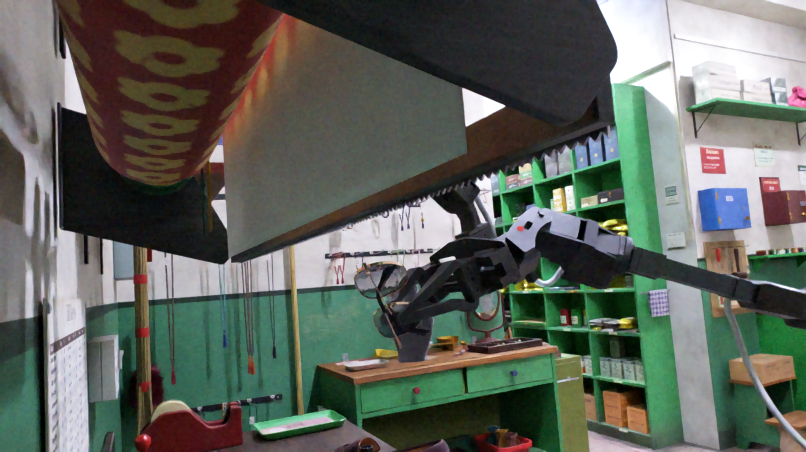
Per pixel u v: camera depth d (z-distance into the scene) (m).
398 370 1.991
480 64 0.103
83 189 0.528
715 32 3.755
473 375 2.128
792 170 3.975
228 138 0.422
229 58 0.214
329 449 1.066
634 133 3.655
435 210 2.631
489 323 2.694
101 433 1.006
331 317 2.348
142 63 0.209
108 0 0.170
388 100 0.159
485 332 2.575
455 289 0.597
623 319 3.603
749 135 3.794
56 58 0.557
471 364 2.114
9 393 0.313
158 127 0.285
